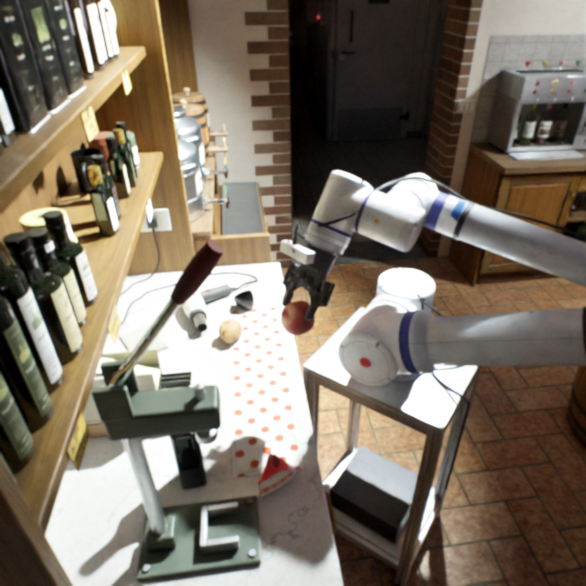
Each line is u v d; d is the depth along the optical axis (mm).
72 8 933
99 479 1131
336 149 6157
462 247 3578
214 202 1986
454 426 1689
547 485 2135
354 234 4170
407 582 1796
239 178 3248
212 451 1197
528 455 2268
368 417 2462
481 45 2989
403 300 1267
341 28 5654
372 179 5270
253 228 2635
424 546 1909
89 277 863
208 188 2217
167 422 767
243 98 2967
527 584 1790
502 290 3439
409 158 5862
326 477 2008
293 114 7547
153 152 1631
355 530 1806
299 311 1118
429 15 5773
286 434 1239
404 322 1132
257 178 3266
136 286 1822
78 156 1329
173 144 1630
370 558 1871
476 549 1899
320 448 2300
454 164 3412
